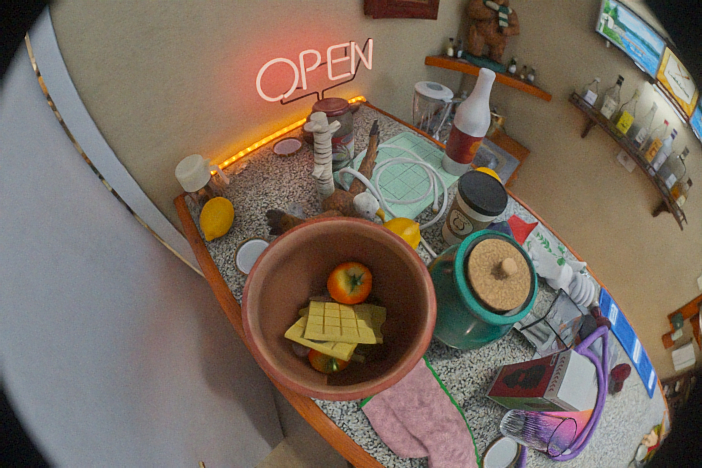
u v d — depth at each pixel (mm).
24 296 90
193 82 380
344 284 294
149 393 326
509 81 807
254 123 581
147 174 434
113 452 127
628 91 359
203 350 650
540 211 1258
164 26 234
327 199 345
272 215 246
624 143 502
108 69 205
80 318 216
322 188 327
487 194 346
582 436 177
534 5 481
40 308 122
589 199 889
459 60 842
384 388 162
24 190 104
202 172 434
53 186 181
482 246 272
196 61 348
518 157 1050
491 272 253
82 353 190
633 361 229
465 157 499
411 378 323
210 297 829
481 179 362
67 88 142
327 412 303
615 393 203
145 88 303
